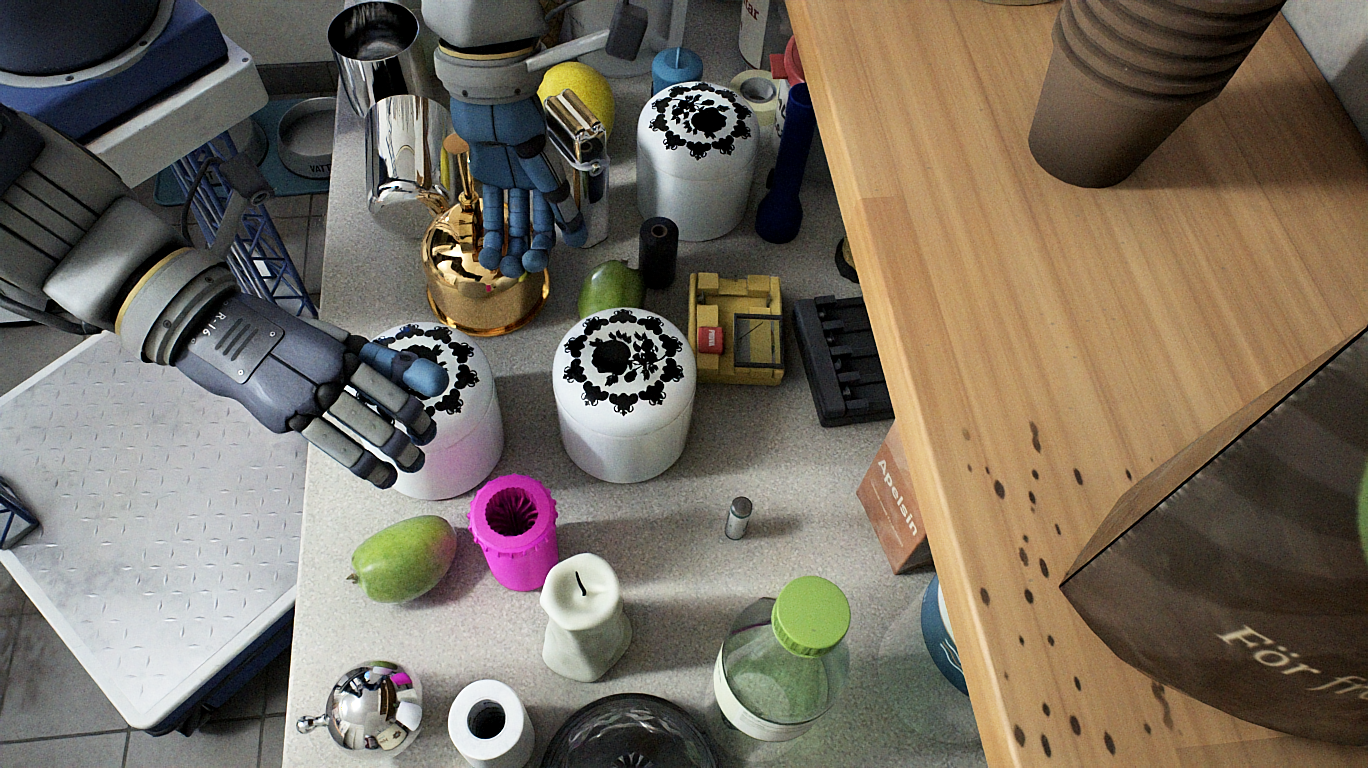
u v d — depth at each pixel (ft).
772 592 2.179
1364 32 1.259
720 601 2.165
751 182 2.620
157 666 4.351
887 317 1.110
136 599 4.503
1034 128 1.213
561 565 1.813
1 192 1.466
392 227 2.571
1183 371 1.073
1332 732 0.806
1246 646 0.755
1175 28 0.962
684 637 2.122
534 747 1.999
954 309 1.108
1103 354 1.082
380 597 2.049
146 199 6.480
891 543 2.170
